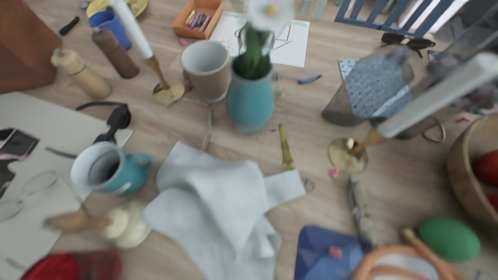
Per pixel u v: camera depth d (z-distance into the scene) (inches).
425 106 8.40
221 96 17.48
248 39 9.01
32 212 13.55
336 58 20.34
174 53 21.12
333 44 21.36
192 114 17.34
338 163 14.78
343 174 14.57
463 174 11.46
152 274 11.88
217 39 22.07
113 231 11.01
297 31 22.49
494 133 14.24
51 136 16.37
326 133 16.22
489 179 13.11
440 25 62.95
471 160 14.38
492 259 11.94
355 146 13.87
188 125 16.81
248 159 15.26
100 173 13.33
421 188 14.00
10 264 12.12
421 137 15.90
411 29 66.23
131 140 16.22
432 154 15.19
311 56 20.54
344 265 11.89
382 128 10.89
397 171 14.61
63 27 22.68
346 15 71.37
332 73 19.36
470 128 12.42
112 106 17.91
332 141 15.86
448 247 10.61
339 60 19.98
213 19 22.07
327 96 18.03
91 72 16.41
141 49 13.63
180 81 19.21
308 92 18.29
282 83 18.86
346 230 12.82
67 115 17.35
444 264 11.40
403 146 15.55
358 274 10.28
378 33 22.10
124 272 11.95
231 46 21.47
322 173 14.63
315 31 22.46
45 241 12.69
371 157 15.16
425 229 11.65
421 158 15.05
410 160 14.99
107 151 12.90
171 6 25.34
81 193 14.10
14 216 13.44
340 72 19.40
